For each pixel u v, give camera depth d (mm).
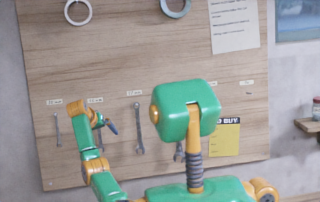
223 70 1909
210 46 1875
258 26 1888
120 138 1898
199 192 1162
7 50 1759
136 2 1780
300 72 1998
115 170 1927
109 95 1847
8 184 1883
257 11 1872
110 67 1822
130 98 1866
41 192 1916
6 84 1788
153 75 1861
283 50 1958
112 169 1924
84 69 1805
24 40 1739
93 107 1847
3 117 1816
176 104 1097
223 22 1858
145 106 1885
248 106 1967
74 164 1889
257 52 1917
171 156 1958
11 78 1786
